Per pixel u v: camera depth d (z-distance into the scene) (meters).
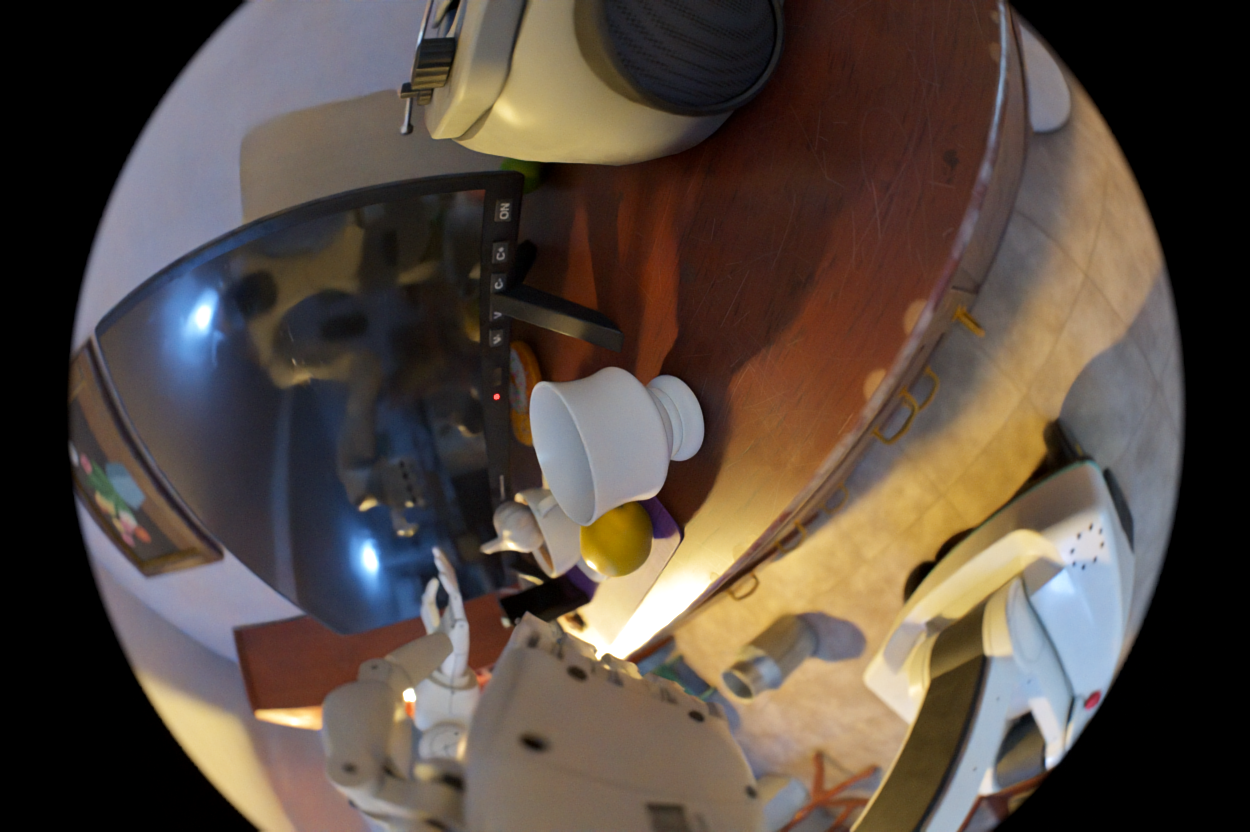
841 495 0.871
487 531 0.512
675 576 0.295
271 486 0.244
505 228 0.249
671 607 0.315
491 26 0.064
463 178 0.204
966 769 0.089
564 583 0.559
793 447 0.172
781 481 0.183
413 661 0.089
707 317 0.200
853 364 0.135
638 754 0.057
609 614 0.459
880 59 0.068
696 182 0.175
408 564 0.458
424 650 0.096
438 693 0.333
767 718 1.289
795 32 0.088
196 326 0.121
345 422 0.269
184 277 0.094
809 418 0.161
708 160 0.163
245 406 0.188
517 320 0.465
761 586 1.202
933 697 0.241
